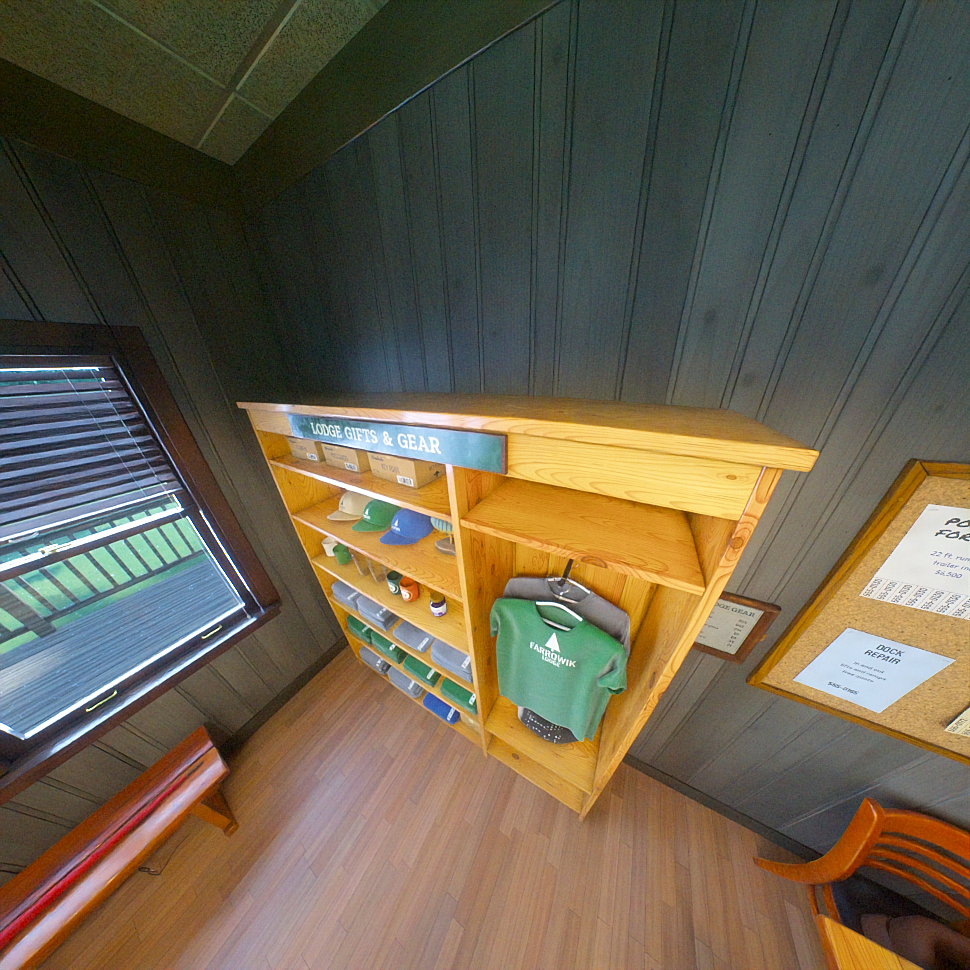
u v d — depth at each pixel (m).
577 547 0.572
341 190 0.836
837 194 0.398
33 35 0.561
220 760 1.112
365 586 1.292
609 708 1.178
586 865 1.085
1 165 0.628
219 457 1.206
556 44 0.476
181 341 1.015
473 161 0.631
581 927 0.941
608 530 0.627
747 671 0.838
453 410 0.568
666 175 0.488
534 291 0.699
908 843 0.702
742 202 0.455
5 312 0.679
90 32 0.567
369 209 0.819
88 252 0.778
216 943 0.896
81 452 0.829
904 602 0.556
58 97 0.670
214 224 1.019
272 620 1.556
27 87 0.630
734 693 0.896
